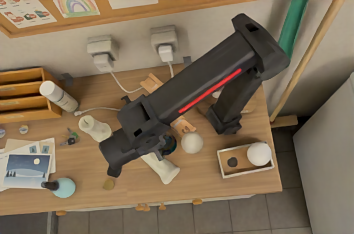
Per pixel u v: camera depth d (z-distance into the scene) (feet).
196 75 1.534
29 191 2.884
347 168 3.263
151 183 2.740
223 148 2.745
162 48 2.452
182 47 2.807
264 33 1.657
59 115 3.049
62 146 2.982
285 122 4.812
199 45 2.796
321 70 3.520
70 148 2.963
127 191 2.748
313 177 4.435
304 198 5.110
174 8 2.198
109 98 3.074
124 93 3.068
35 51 2.687
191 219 5.265
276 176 2.603
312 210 4.667
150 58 2.958
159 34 2.444
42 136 3.048
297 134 4.998
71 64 2.954
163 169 2.592
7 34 2.327
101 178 2.822
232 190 2.619
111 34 2.527
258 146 2.359
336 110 3.371
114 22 2.284
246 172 2.506
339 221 3.654
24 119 3.080
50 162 2.916
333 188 3.721
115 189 2.770
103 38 2.511
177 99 1.546
